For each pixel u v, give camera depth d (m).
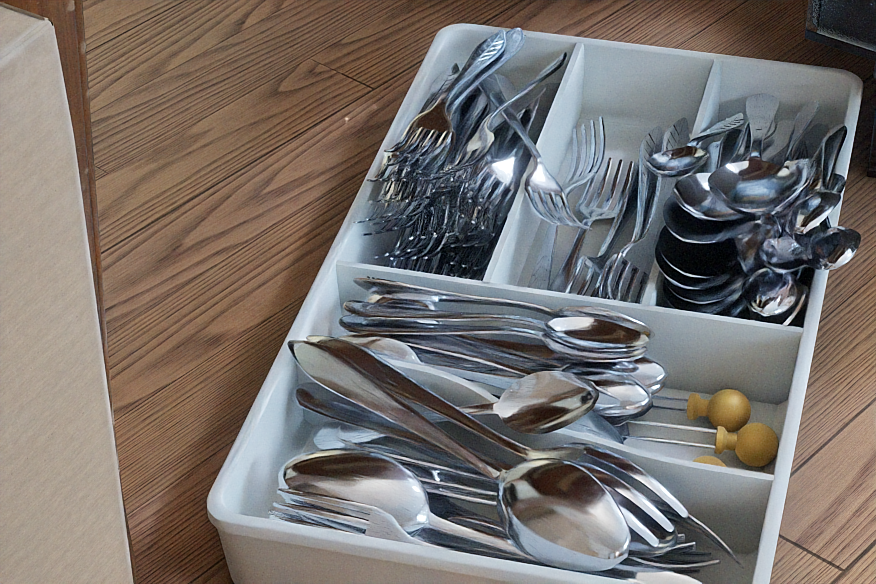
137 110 1.357
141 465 1.097
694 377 1.126
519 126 1.238
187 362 1.161
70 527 0.799
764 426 1.078
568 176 1.282
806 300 1.186
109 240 1.249
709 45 1.411
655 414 1.119
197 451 1.104
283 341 1.174
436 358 1.109
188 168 1.305
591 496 0.980
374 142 1.326
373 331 1.095
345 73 1.388
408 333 1.093
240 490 1.026
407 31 1.429
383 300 1.120
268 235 1.251
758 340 1.101
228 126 1.341
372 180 1.173
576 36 1.421
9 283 0.719
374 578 0.991
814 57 1.398
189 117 1.350
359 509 0.999
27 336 0.738
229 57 1.405
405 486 1.011
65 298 0.752
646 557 1.034
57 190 0.729
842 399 1.131
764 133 1.217
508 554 1.025
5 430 0.742
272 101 1.363
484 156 1.194
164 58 1.405
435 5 1.455
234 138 1.331
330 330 1.143
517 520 0.991
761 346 1.103
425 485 1.039
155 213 1.269
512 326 1.136
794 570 1.033
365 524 0.997
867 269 1.219
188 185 1.291
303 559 0.995
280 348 1.169
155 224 1.260
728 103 1.312
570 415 1.031
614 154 1.307
